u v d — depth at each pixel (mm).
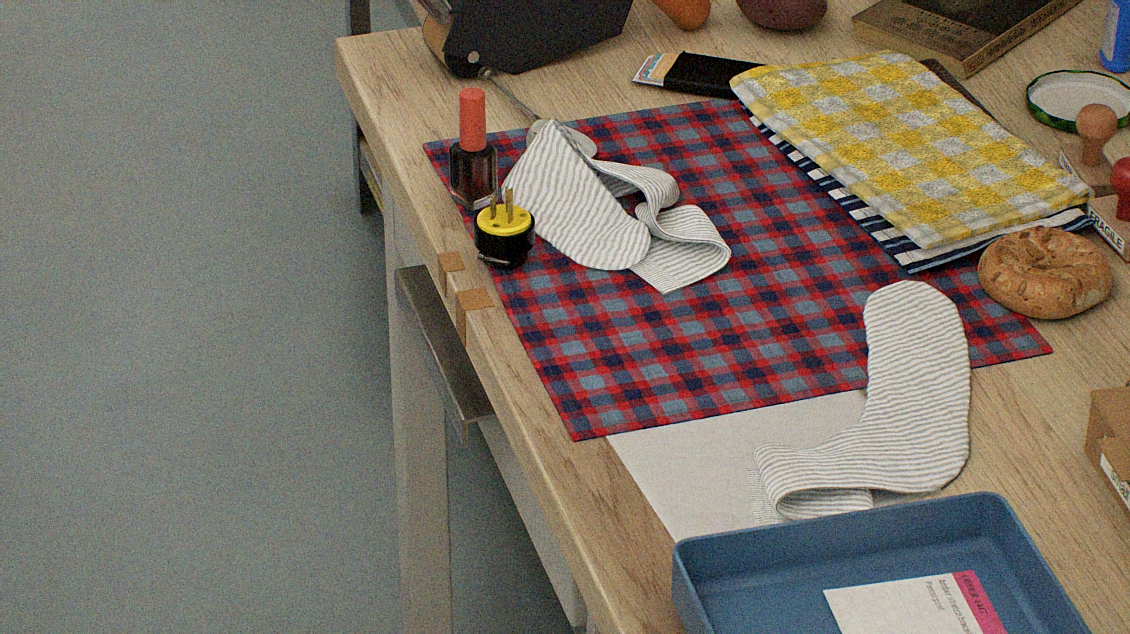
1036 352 1601
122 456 2992
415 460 2149
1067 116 1863
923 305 1639
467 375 1737
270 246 3390
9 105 3720
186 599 2772
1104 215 1707
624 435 1527
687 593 1350
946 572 1413
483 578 2803
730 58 1940
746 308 1643
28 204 3481
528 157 1745
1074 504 1471
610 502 1472
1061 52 1950
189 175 3549
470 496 2928
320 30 3926
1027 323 1628
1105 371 1585
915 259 1674
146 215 3457
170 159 3587
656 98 1886
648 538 1443
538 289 1662
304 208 3473
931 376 1572
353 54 1945
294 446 3010
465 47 1886
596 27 1924
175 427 3042
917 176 1748
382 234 3416
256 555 2836
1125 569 1421
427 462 2154
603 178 1772
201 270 3339
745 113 1863
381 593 2781
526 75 1917
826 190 1750
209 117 3690
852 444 1504
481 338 1616
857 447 1500
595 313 1638
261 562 2826
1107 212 1710
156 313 3252
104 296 3286
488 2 1876
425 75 1916
